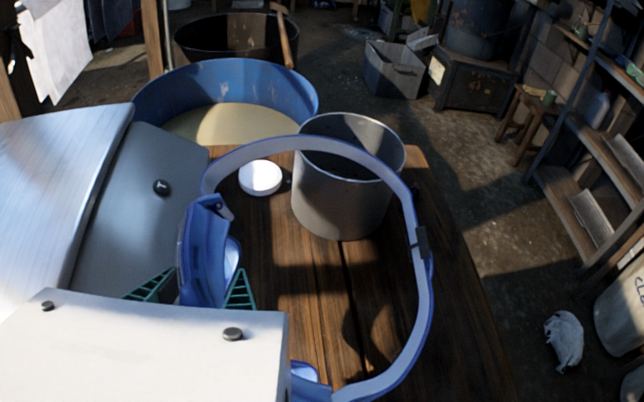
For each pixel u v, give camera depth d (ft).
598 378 3.009
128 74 7.225
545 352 3.400
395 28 9.362
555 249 4.663
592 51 3.518
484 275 4.234
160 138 1.119
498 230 4.837
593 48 3.477
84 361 0.225
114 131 0.956
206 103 3.773
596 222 4.474
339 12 11.951
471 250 4.520
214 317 0.326
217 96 3.762
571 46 4.997
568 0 4.645
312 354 0.898
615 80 3.922
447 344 0.940
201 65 3.383
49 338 0.242
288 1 12.560
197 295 0.553
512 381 0.842
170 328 0.299
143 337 0.278
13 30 1.060
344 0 11.237
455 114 7.158
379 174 0.800
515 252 4.556
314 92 3.049
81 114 1.017
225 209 0.735
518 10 6.404
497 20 5.631
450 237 1.242
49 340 0.239
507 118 6.122
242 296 0.514
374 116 6.605
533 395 2.992
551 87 5.927
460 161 5.932
